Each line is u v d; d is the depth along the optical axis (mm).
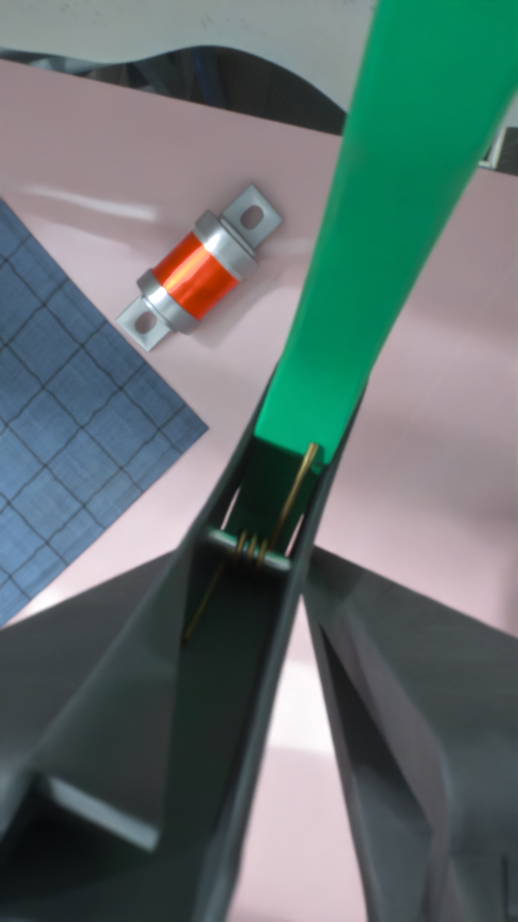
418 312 416
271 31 363
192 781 75
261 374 432
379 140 79
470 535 428
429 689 80
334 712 119
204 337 434
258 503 157
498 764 69
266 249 422
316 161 412
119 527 457
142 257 433
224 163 419
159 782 60
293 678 454
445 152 77
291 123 1282
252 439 140
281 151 414
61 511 459
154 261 432
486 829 68
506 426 417
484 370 415
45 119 430
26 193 437
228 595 123
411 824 103
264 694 77
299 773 462
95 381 445
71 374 447
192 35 400
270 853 472
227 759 81
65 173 432
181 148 421
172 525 452
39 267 441
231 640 110
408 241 94
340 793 460
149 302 399
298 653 452
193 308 401
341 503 436
